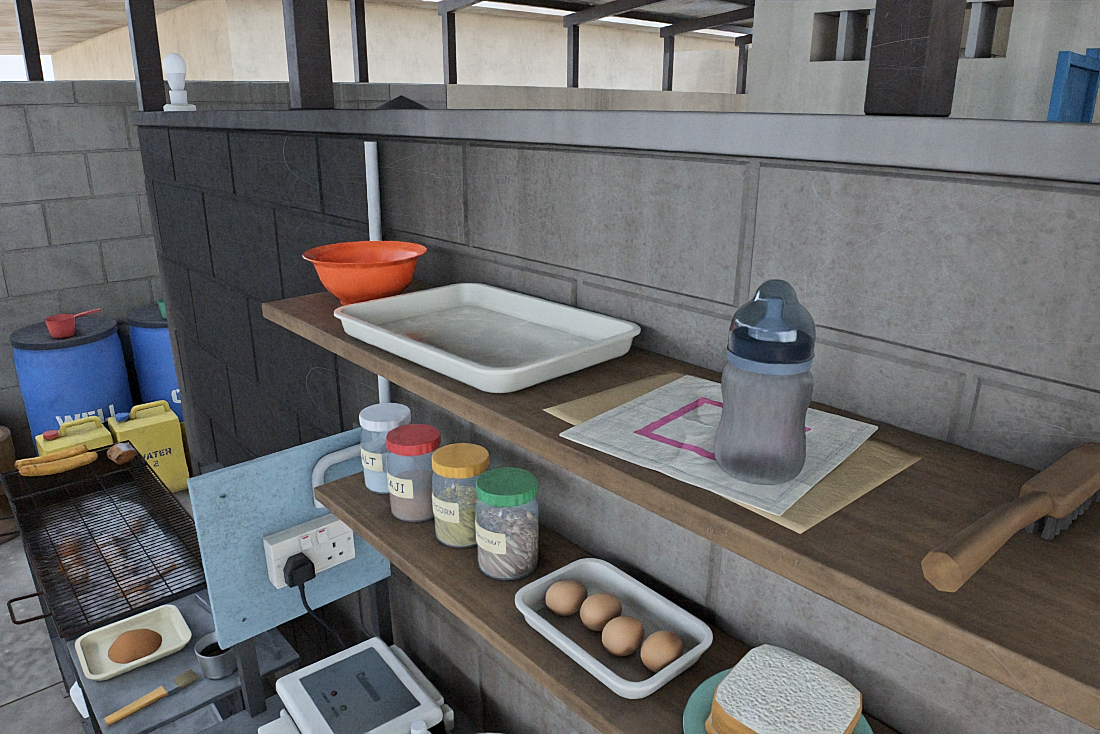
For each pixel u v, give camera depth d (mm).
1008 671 374
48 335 3521
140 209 3995
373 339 839
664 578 914
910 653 685
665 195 784
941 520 496
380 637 1475
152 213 2263
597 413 670
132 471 2173
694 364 804
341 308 896
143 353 3822
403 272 1004
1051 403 551
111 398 3668
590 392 720
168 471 3647
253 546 1219
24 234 3646
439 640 1415
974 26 2673
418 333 892
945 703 668
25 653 2565
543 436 625
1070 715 355
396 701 1216
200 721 2009
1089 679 351
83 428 3465
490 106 5386
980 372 590
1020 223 541
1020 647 375
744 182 711
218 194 1796
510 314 973
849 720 632
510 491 914
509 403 692
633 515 930
